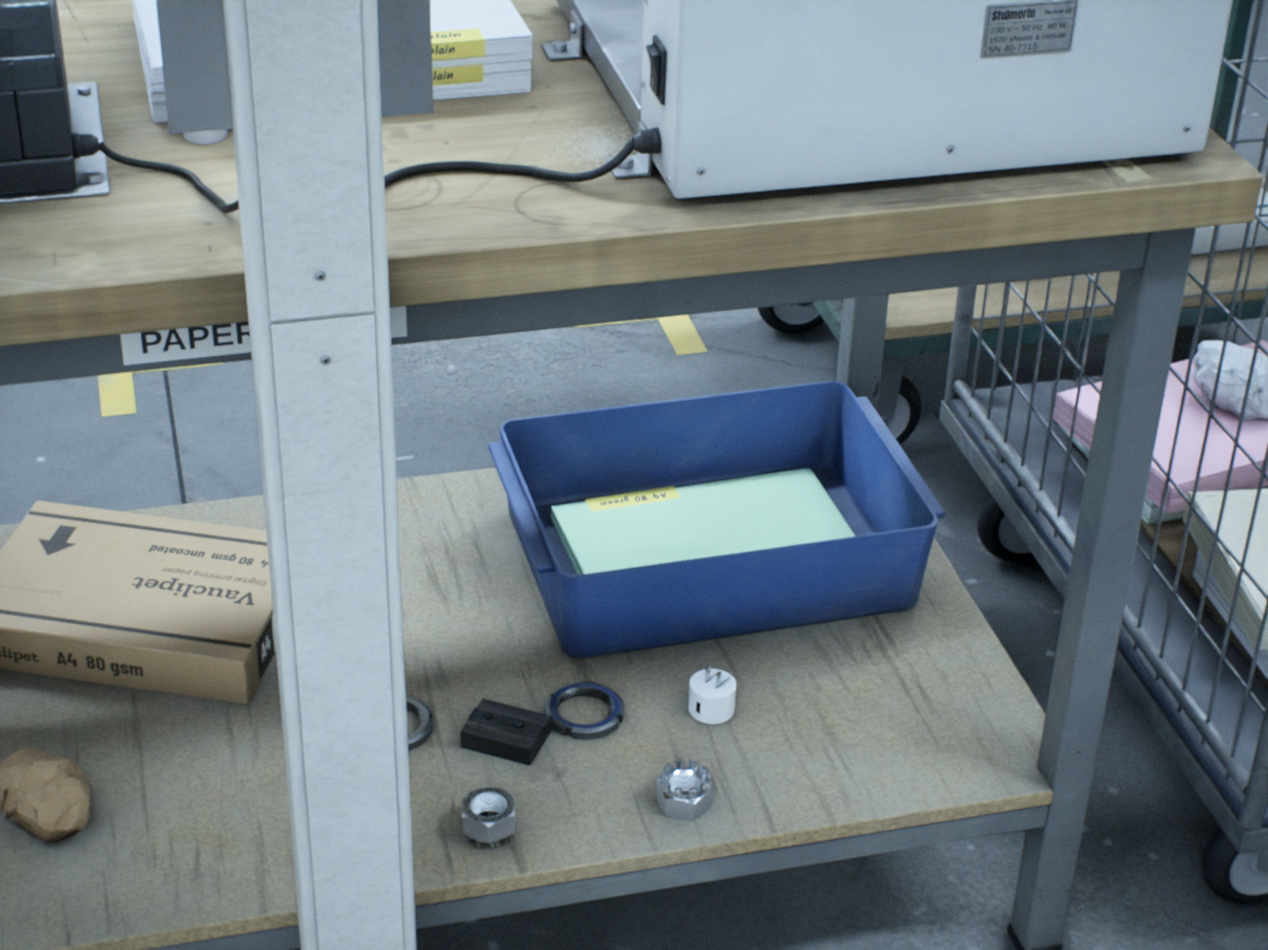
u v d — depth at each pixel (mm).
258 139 1345
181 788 1970
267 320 1418
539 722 2029
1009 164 1613
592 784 1989
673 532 2285
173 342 1525
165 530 2214
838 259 1586
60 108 1523
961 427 2579
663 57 1529
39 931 1818
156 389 2960
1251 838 2010
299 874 1691
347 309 1426
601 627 2118
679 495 2343
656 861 1921
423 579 2244
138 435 2863
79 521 2223
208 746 2019
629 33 1746
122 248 1495
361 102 1349
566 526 2289
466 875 1887
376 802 1665
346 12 1315
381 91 1400
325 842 1674
